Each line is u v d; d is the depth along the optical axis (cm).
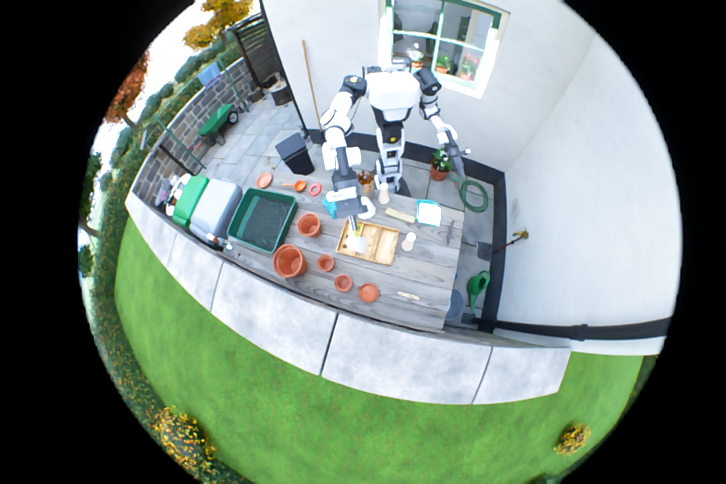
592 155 53.0
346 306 89.5
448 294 95.5
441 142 98.7
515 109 108.1
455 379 52.4
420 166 221.4
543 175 110.3
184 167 198.7
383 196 105.0
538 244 109.7
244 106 264.0
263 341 56.9
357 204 63.3
